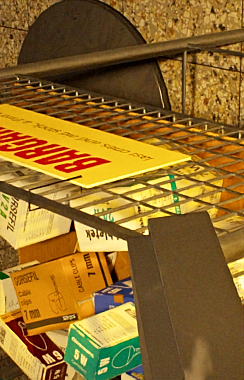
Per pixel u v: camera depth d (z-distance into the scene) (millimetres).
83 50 1998
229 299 70
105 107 1240
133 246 82
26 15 2151
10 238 1197
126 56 1506
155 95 1880
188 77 1833
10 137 1033
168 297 72
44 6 2099
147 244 82
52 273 1213
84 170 923
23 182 1154
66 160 953
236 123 1770
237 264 952
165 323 71
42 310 1247
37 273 1237
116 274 1295
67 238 1357
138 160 952
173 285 73
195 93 1828
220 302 70
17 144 1007
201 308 70
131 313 1120
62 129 1063
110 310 1118
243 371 62
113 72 1946
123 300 1151
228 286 72
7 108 1153
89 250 1118
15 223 1183
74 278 1200
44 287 1233
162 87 1874
